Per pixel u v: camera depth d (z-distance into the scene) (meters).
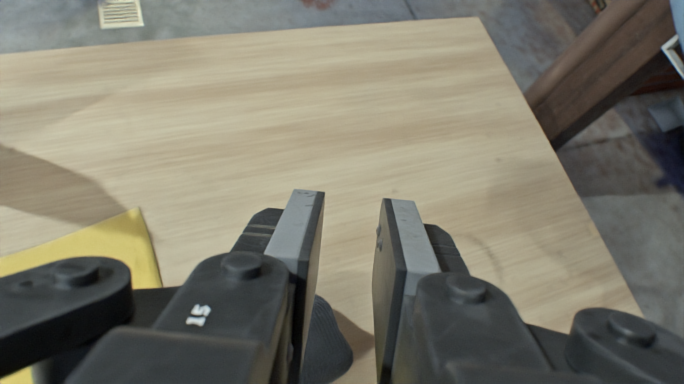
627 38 0.855
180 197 0.311
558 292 0.350
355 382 0.285
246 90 0.363
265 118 0.355
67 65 0.334
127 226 0.292
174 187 0.313
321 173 0.346
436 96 0.410
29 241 0.275
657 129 1.744
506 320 0.052
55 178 0.295
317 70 0.389
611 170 1.580
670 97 1.857
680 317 1.376
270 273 0.058
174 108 0.340
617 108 1.737
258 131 0.349
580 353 0.051
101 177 0.303
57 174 0.297
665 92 1.864
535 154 0.408
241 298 0.051
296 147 0.351
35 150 0.300
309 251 0.068
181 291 0.052
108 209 0.295
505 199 0.377
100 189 0.300
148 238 0.292
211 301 0.050
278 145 0.348
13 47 1.230
